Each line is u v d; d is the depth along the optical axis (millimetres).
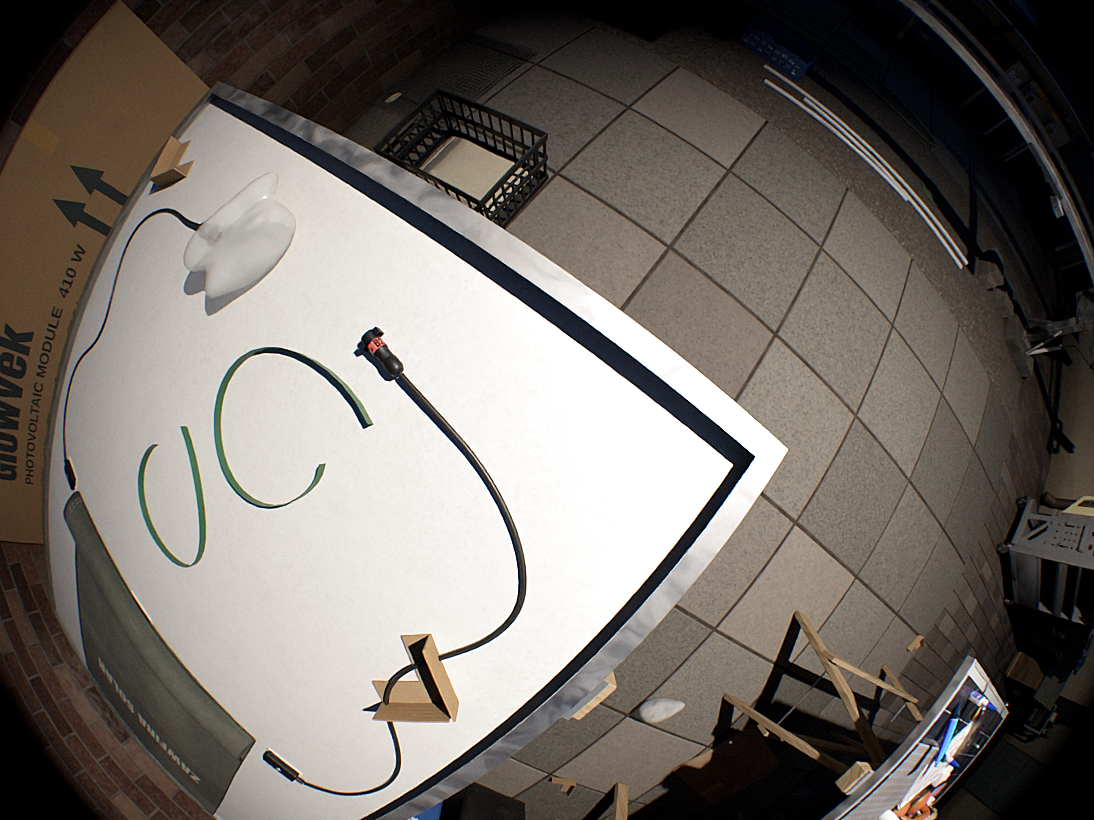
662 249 1158
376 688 337
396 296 366
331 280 367
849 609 1081
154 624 336
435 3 961
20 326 259
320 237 371
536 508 354
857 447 1119
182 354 363
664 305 1146
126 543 344
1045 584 704
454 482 355
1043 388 1138
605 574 350
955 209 1193
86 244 413
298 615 345
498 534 352
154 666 287
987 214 1207
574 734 1056
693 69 1212
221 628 340
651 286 1149
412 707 327
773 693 1061
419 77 1203
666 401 360
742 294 1150
